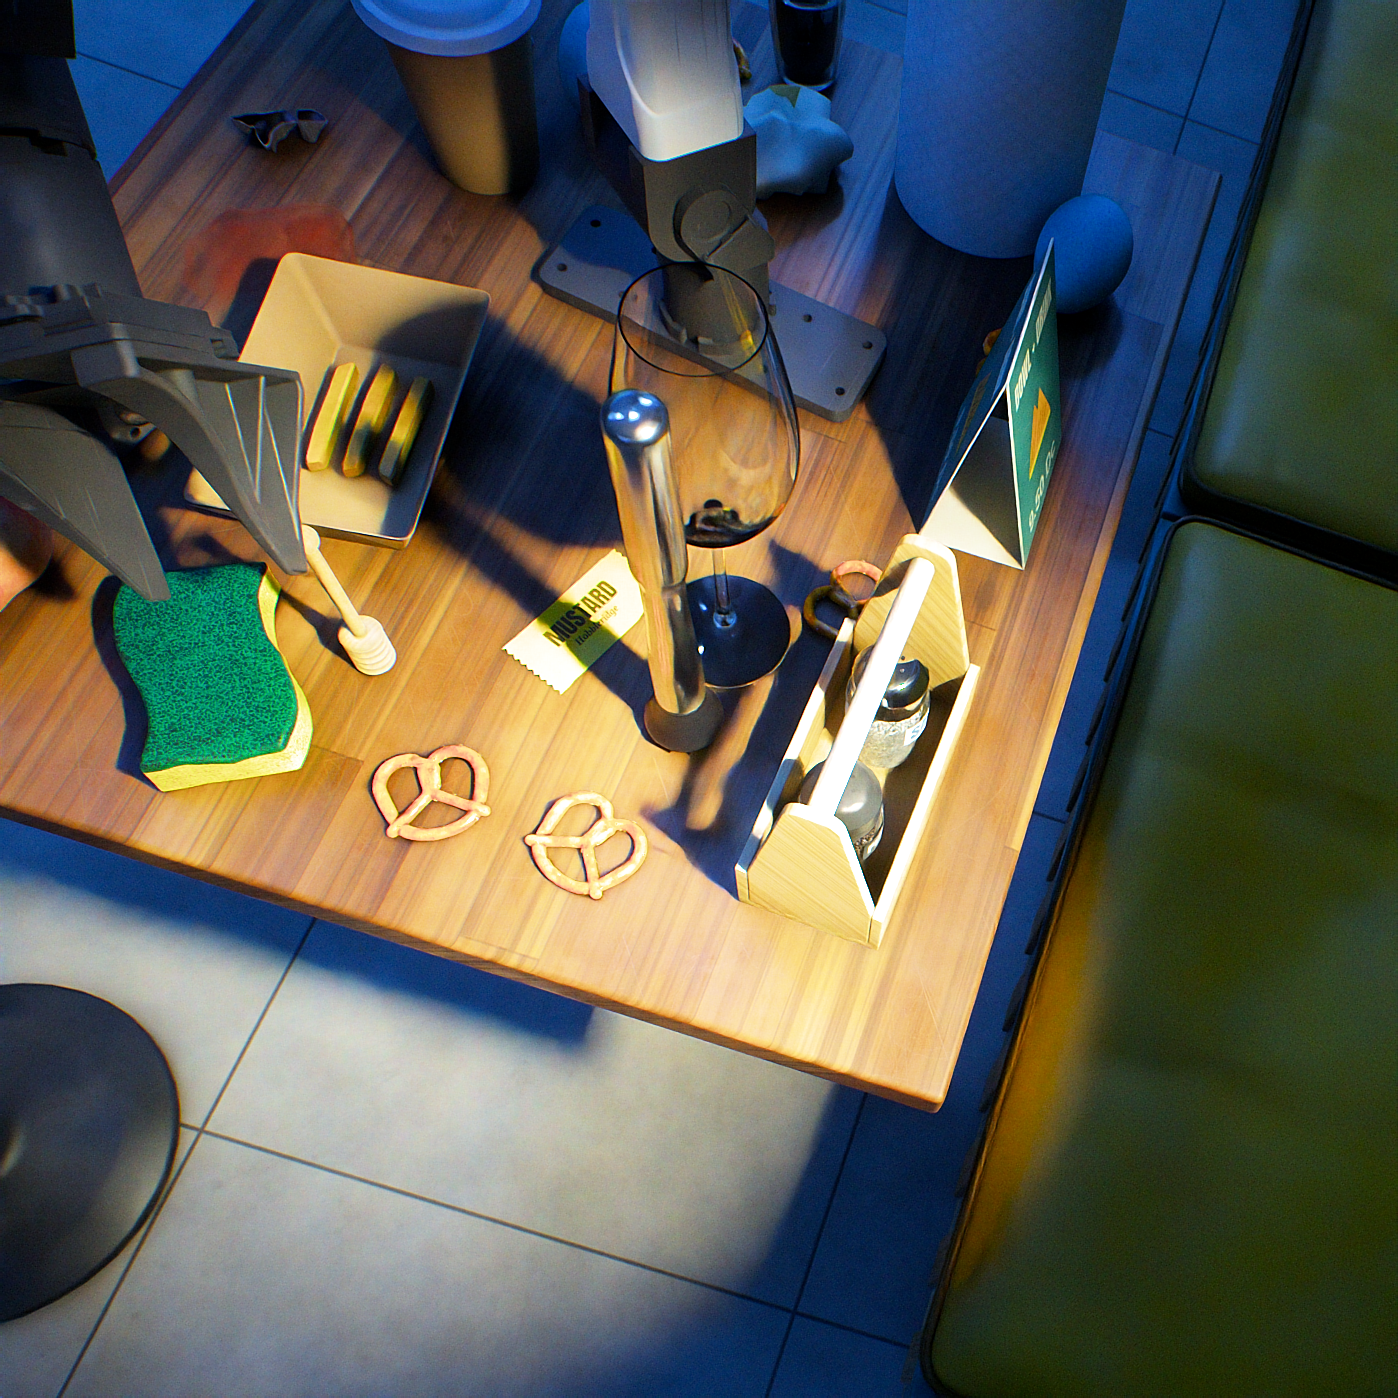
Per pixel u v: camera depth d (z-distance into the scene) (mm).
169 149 758
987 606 741
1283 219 1302
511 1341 1226
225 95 779
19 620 642
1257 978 1012
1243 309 1255
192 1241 1211
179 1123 1239
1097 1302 886
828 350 774
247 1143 1249
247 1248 1217
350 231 758
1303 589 1135
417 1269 1235
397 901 624
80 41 1684
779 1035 632
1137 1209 914
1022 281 834
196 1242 1211
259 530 521
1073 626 746
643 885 648
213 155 762
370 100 796
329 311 718
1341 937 1042
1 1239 1155
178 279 728
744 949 645
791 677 704
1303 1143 958
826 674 657
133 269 486
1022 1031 963
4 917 1285
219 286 730
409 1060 1302
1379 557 1198
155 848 614
